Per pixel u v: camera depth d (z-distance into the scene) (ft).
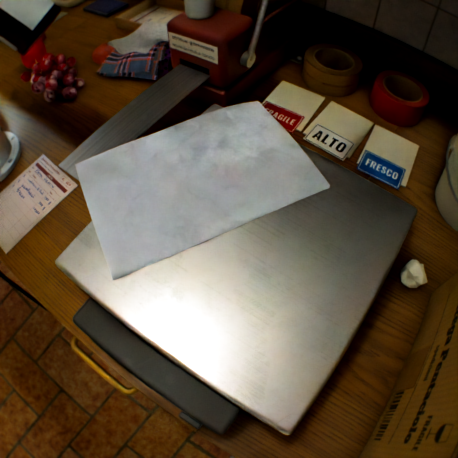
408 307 1.387
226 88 1.790
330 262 1.229
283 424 0.966
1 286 4.481
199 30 1.539
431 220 1.594
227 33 1.518
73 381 3.894
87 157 1.466
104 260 1.233
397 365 1.268
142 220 1.308
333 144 1.801
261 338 1.103
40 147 1.832
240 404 1.002
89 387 3.870
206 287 1.188
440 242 1.535
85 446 3.491
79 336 1.334
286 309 1.149
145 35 2.245
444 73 1.799
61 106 1.996
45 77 1.937
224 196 1.358
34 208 1.628
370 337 1.332
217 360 1.068
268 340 1.099
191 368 1.055
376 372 1.260
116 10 2.553
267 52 1.916
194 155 1.456
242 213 1.320
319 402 1.213
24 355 4.015
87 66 2.194
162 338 1.102
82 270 1.213
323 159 1.452
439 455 0.631
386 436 0.995
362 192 1.373
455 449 0.590
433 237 1.548
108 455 3.456
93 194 1.369
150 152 1.469
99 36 2.393
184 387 1.093
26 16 1.038
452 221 1.536
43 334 4.174
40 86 1.884
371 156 1.765
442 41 1.680
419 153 1.802
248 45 1.687
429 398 0.882
